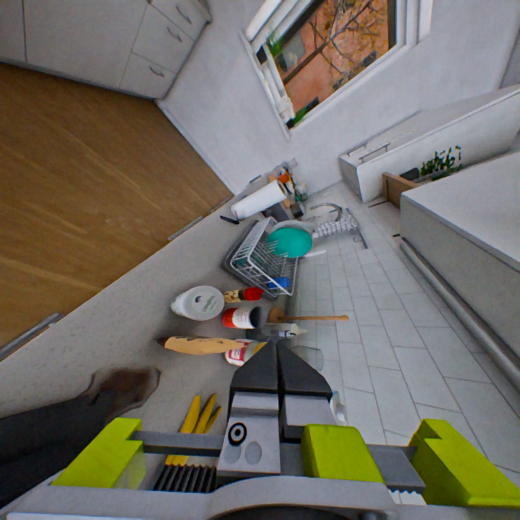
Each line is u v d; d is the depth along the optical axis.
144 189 1.181
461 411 0.298
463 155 0.850
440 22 0.972
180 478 0.060
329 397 0.077
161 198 1.277
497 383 0.302
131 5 0.811
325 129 1.487
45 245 0.720
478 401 0.297
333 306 0.614
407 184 0.706
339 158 1.645
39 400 0.171
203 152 1.832
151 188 1.230
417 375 0.362
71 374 0.193
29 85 0.830
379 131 1.440
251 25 1.097
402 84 1.195
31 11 0.659
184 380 0.293
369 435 0.331
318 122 1.453
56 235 0.756
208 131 1.648
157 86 1.319
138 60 1.060
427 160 0.893
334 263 0.805
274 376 0.085
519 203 0.267
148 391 0.247
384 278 0.596
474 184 0.355
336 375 0.439
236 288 0.486
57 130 0.870
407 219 0.499
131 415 0.224
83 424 0.184
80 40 0.817
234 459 0.053
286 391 0.076
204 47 1.193
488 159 0.839
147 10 0.864
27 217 0.701
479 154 0.837
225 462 0.052
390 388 0.368
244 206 0.552
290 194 1.514
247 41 1.184
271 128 1.544
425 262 0.467
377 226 0.862
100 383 0.209
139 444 0.061
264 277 0.636
